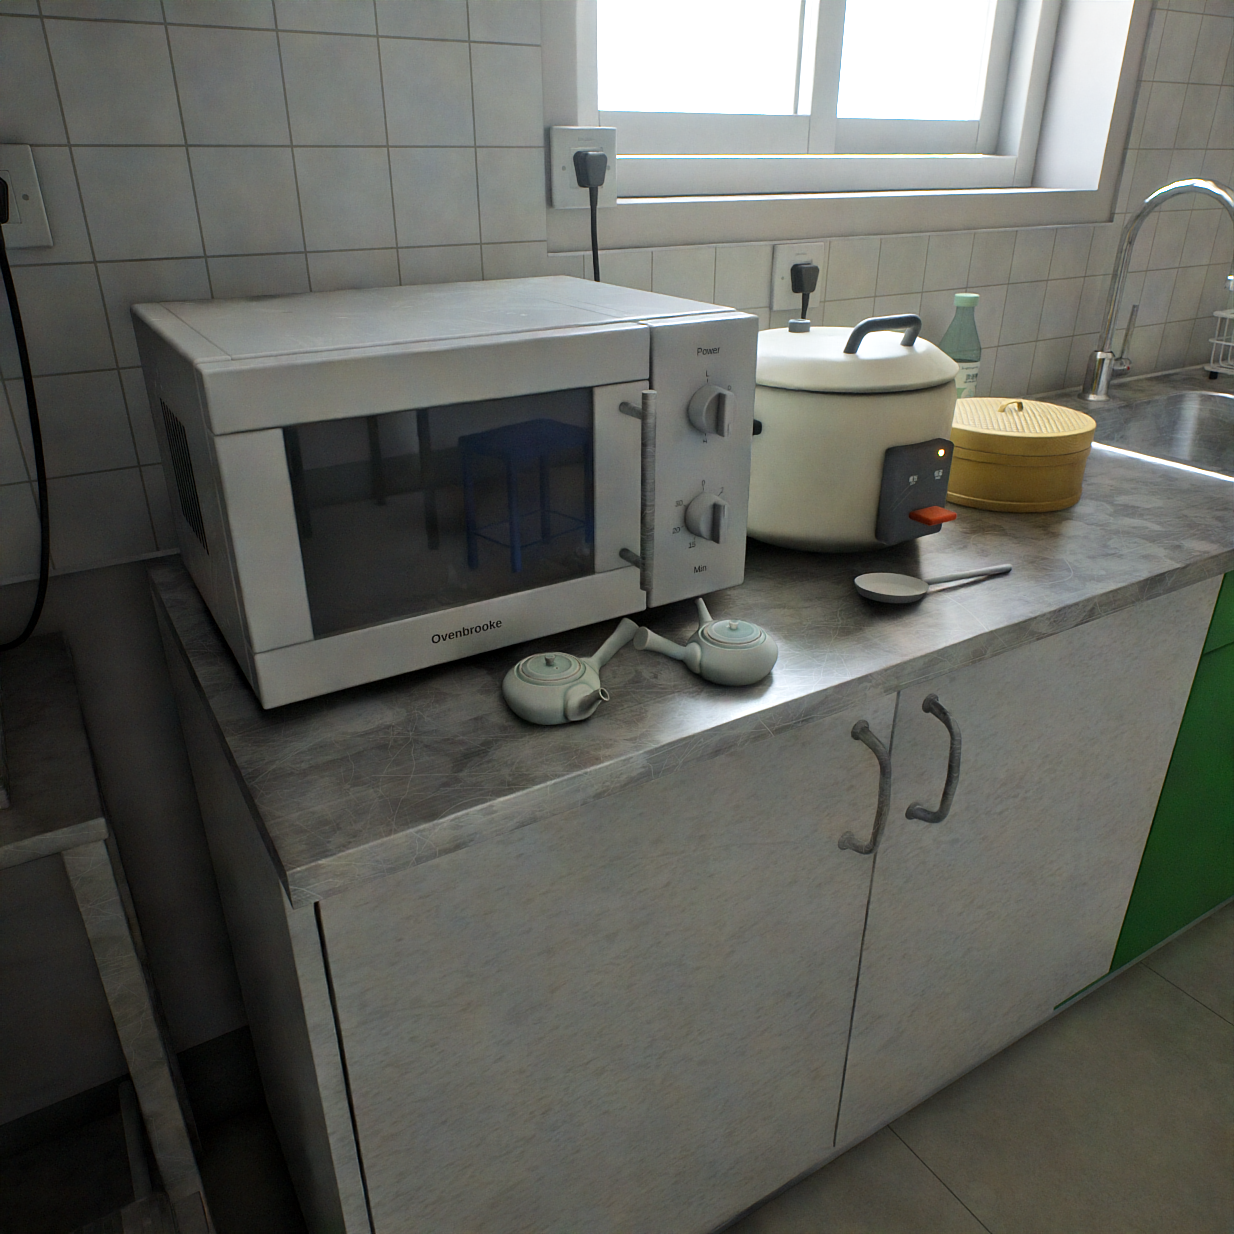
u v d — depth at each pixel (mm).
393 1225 818
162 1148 882
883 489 981
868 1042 1136
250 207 975
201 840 1213
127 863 1173
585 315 825
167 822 1181
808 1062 1080
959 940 1161
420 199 1058
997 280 1576
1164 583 1020
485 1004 778
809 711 792
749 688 791
